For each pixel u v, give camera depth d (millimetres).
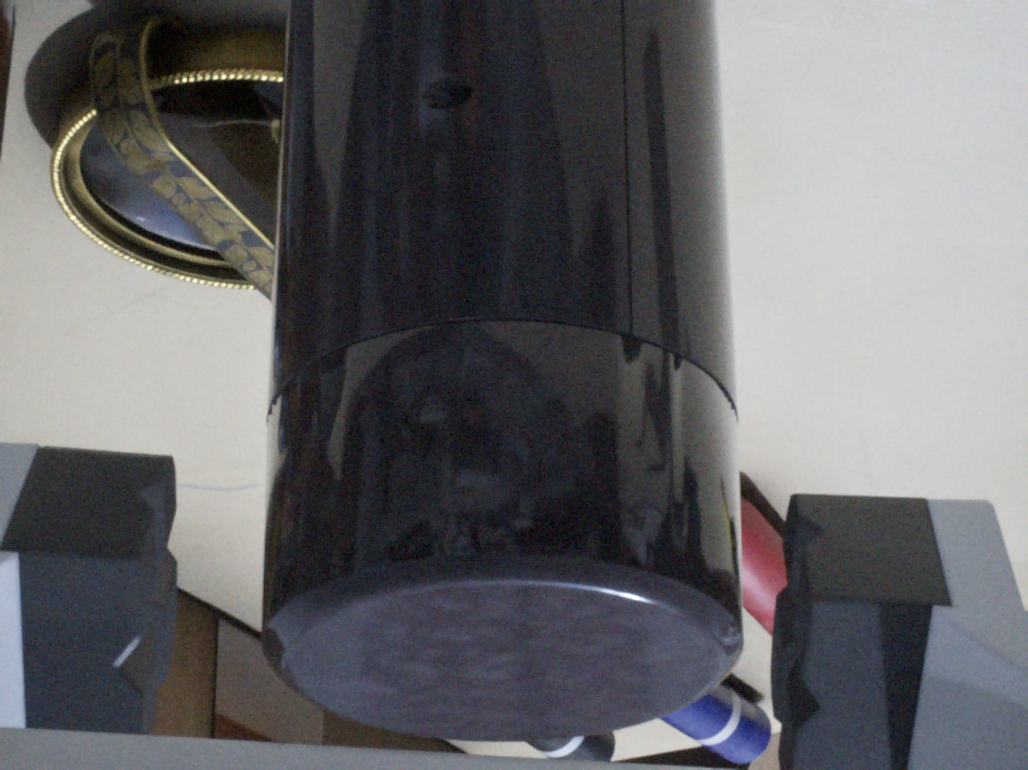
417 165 254
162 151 402
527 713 266
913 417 542
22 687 173
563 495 237
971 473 566
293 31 279
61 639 172
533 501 236
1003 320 504
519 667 254
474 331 244
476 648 250
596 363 245
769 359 518
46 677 173
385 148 257
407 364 244
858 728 174
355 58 265
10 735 136
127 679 173
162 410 537
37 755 134
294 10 280
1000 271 486
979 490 574
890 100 434
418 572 235
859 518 179
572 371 243
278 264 267
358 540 239
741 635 252
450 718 267
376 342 247
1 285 490
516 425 240
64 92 431
